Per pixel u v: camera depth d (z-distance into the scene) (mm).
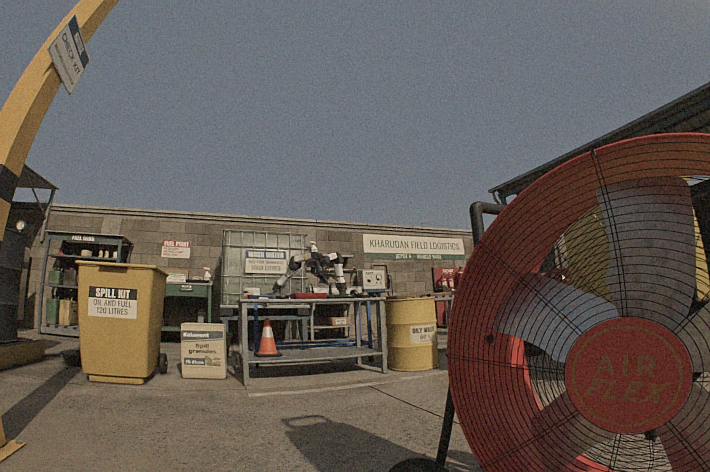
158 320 1902
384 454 812
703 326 244
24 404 806
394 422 1100
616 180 432
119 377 1478
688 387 192
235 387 1675
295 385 1775
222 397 1447
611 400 268
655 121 3779
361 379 1911
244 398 1455
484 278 570
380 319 2181
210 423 1054
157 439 826
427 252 6001
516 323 524
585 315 427
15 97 675
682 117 3144
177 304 4209
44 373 1337
